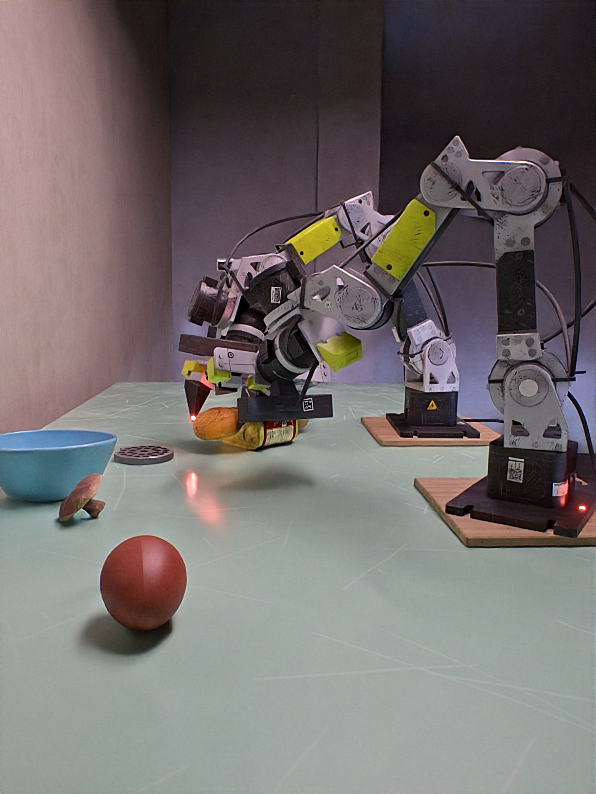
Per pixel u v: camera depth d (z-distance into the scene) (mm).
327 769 322
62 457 703
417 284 4062
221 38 3153
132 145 2319
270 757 330
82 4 1687
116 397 1492
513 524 641
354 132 3100
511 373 671
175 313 3328
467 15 3852
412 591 520
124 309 2209
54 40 1469
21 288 1283
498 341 673
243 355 816
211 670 406
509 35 3879
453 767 325
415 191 3982
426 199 674
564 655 429
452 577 548
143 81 2514
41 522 666
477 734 350
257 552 595
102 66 1894
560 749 339
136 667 408
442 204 670
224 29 3148
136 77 2380
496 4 3851
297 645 437
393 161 3950
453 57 3882
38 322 1379
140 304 2486
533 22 3875
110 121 1994
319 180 3123
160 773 318
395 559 584
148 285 2650
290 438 1032
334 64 3052
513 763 328
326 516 697
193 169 3232
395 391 1655
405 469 895
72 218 1614
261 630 456
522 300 666
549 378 661
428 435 1048
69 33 1579
